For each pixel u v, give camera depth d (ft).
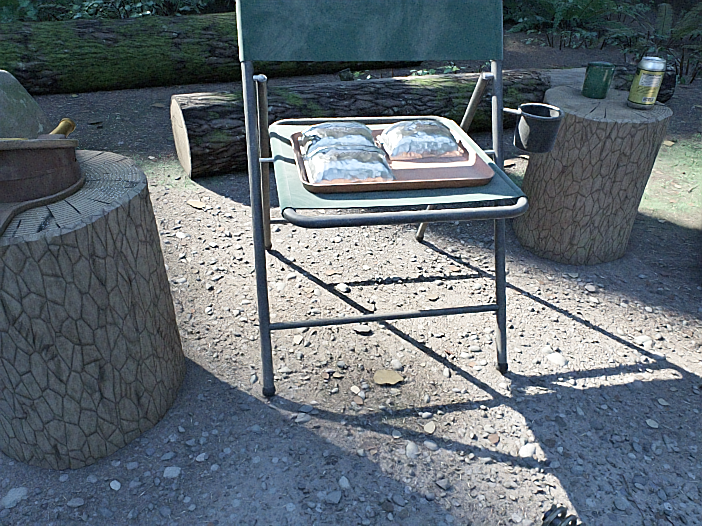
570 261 5.172
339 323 3.666
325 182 3.088
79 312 2.739
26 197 2.629
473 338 4.260
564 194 4.908
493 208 2.981
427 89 7.343
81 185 2.850
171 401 3.563
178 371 3.671
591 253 5.131
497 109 3.695
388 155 3.510
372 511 3.016
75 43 8.604
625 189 4.828
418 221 2.912
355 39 3.499
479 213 2.956
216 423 3.486
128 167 3.094
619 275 5.078
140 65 9.030
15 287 2.518
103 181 2.933
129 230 2.868
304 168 3.340
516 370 3.980
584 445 3.442
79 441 3.076
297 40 3.431
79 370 2.889
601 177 4.720
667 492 3.175
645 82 4.586
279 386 3.756
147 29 9.003
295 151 3.441
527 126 3.605
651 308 4.649
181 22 9.223
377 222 2.866
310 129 3.539
